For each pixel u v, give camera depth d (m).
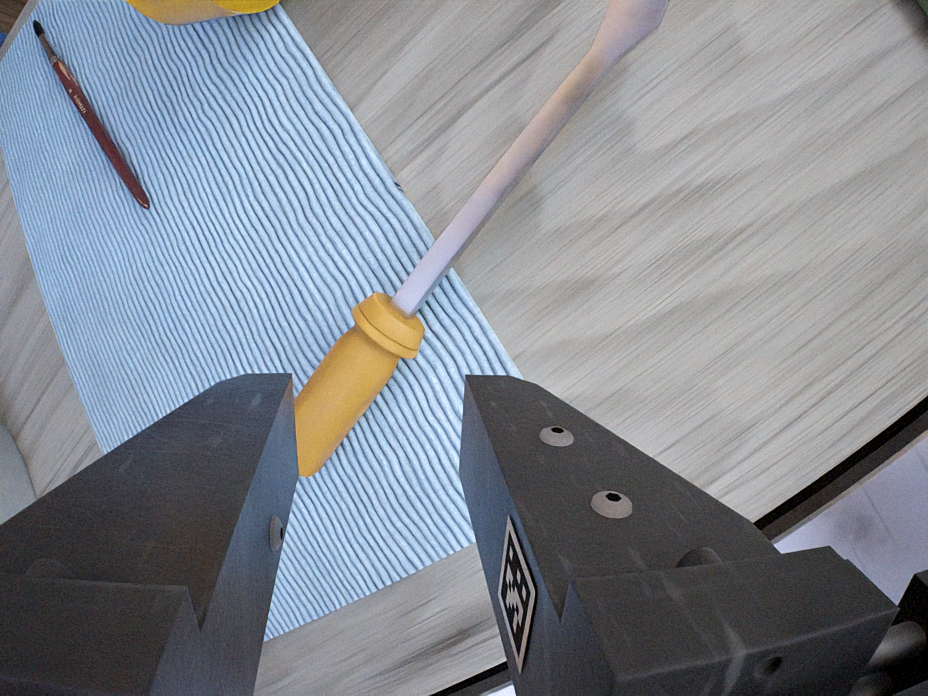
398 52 0.194
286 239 0.209
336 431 0.182
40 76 0.270
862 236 0.146
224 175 0.218
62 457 0.277
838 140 0.147
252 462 0.080
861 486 0.163
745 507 0.162
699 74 0.160
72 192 0.257
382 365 0.176
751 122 0.155
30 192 0.273
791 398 0.156
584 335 0.177
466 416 0.118
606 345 0.175
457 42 0.186
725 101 0.158
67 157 0.259
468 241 0.170
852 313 0.149
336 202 0.200
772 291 0.157
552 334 0.181
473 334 0.185
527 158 0.161
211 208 0.221
